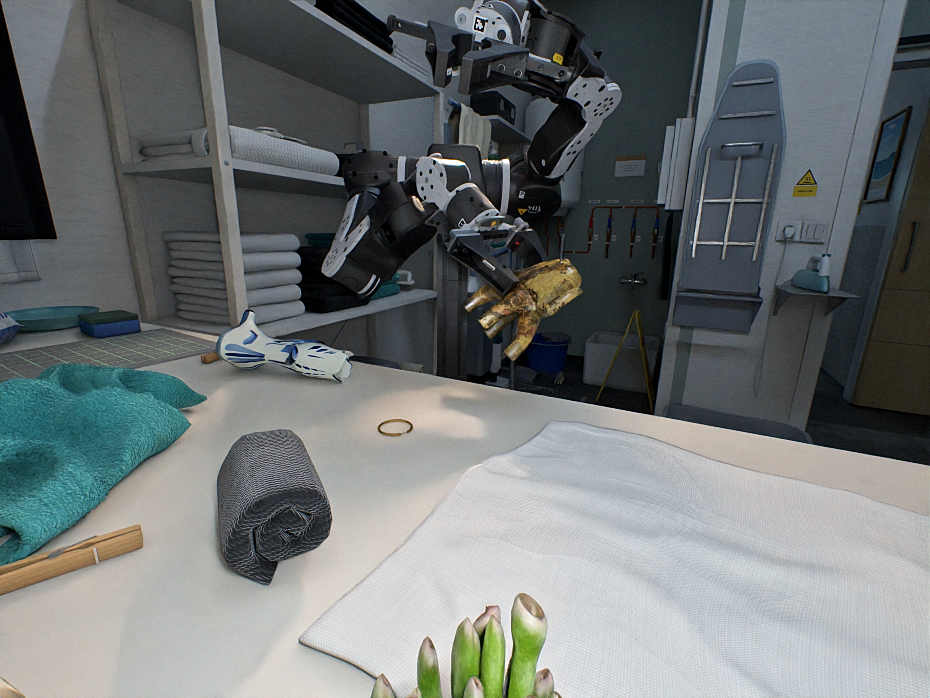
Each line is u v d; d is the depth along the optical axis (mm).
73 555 236
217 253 972
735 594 228
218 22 1020
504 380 3149
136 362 590
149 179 1048
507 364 3655
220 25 1035
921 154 2506
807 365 1914
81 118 916
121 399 350
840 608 222
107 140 962
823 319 1853
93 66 923
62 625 205
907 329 2702
